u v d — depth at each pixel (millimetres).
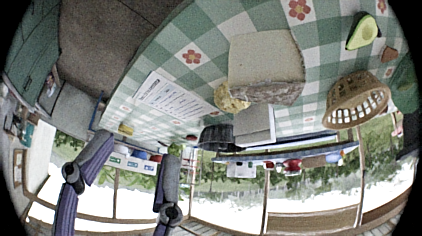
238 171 2168
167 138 1018
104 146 62
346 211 1122
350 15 80
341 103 203
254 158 1811
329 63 204
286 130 620
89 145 54
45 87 1005
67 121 1469
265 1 138
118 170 2218
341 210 1219
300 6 124
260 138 380
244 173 2167
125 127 792
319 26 140
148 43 244
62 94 1381
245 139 420
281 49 161
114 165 2153
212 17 182
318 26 141
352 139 975
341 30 120
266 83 151
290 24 162
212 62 283
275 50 165
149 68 310
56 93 1256
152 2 648
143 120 688
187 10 170
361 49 120
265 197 2412
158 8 703
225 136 549
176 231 2746
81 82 1520
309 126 541
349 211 1067
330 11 102
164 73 328
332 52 175
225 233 2817
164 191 59
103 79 1497
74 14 474
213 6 162
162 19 797
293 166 1534
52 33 385
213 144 767
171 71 320
